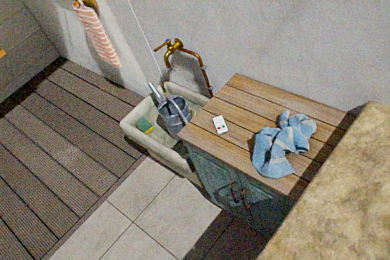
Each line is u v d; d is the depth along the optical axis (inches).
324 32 43.79
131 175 85.54
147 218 76.86
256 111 55.46
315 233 37.42
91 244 76.40
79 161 93.14
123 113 100.48
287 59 51.65
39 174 93.86
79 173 90.36
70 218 82.27
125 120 77.99
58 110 109.20
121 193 82.92
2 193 92.97
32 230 82.85
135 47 82.75
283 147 46.64
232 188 54.33
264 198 52.52
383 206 37.36
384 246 34.90
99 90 110.17
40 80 122.52
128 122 78.55
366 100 47.27
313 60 48.39
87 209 82.56
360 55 42.72
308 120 49.66
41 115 109.84
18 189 92.49
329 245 36.30
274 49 51.95
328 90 50.67
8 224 85.86
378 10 37.15
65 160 94.69
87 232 78.58
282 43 49.97
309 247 36.68
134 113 79.01
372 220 36.75
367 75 44.18
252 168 49.09
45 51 124.70
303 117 49.65
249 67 59.13
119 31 82.24
